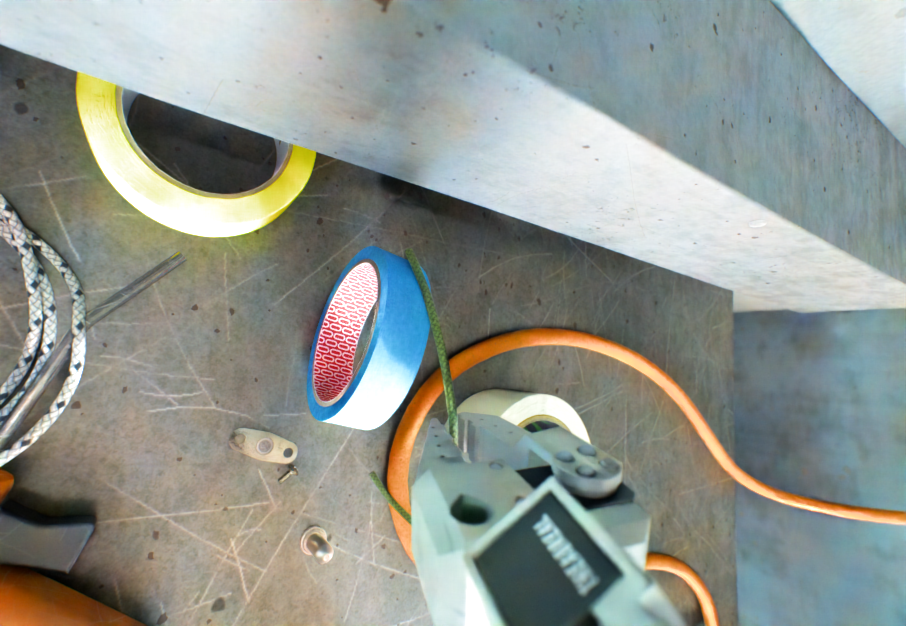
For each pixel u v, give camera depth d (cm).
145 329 23.0
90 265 21.9
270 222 26.7
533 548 9.8
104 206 22.4
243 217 23.0
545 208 24.7
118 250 22.6
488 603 9.5
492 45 13.0
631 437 44.4
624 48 16.6
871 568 90.9
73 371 19.4
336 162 29.2
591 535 9.6
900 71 29.1
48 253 20.7
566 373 39.9
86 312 21.7
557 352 39.4
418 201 32.5
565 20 14.9
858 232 29.7
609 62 16.1
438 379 31.0
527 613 8.8
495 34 13.1
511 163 19.7
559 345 39.6
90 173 22.2
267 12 12.2
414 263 22.0
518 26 13.6
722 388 54.9
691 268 34.3
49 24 13.5
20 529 18.5
